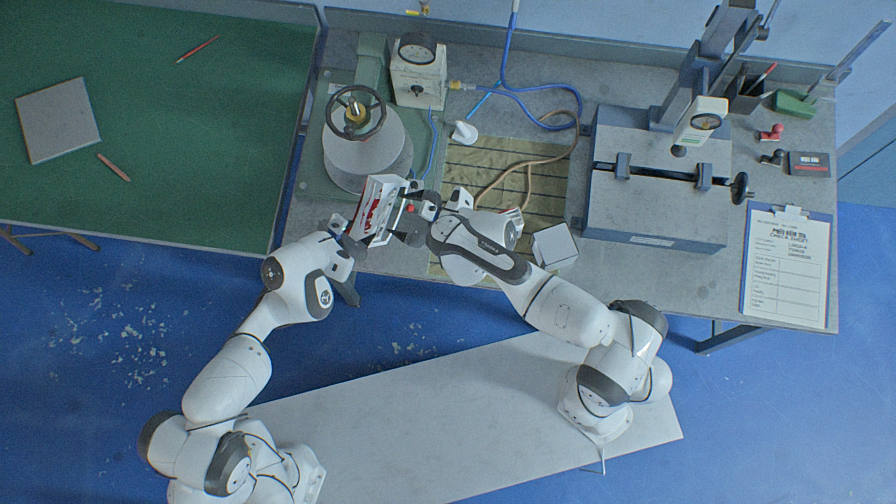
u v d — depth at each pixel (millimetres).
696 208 1795
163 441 1259
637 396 1363
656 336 1306
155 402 2626
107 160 1959
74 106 2007
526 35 1974
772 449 2553
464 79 2031
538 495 2518
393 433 1936
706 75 1534
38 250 2800
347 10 1996
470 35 2014
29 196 1943
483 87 1893
